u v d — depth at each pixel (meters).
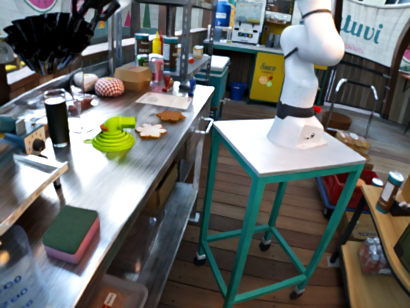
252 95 4.041
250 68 4.505
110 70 1.375
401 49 3.744
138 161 0.641
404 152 3.144
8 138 0.539
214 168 1.111
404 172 2.617
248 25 3.803
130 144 0.707
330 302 1.221
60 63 0.516
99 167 0.601
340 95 4.475
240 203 1.920
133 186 0.551
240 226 1.711
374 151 3.026
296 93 0.820
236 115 3.620
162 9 2.364
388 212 1.072
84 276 0.350
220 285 1.097
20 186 0.424
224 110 3.760
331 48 0.680
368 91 4.323
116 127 0.685
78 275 0.349
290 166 0.771
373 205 1.119
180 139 0.780
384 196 1.042
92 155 0.645
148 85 1.250
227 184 2.118
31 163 0.489
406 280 0.742
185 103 1.072
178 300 1.217
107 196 0.514
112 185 0.547
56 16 0.582
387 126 4.028
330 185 1.843
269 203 1.956
